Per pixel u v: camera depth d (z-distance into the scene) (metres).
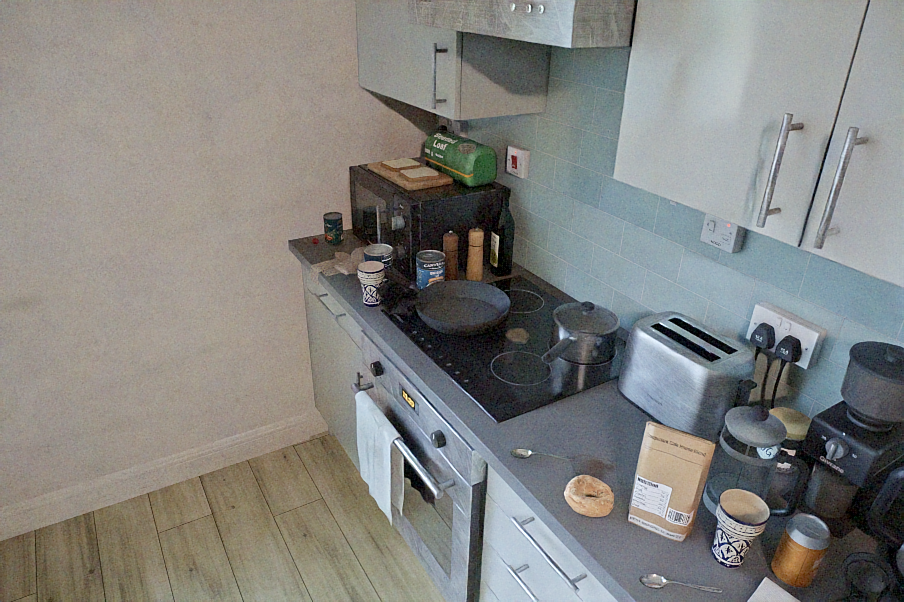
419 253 1.916
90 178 1.859
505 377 1.523
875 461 1.010
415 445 1.641
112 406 2.186
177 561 2.108
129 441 2.274
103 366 2.112
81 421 2.149
